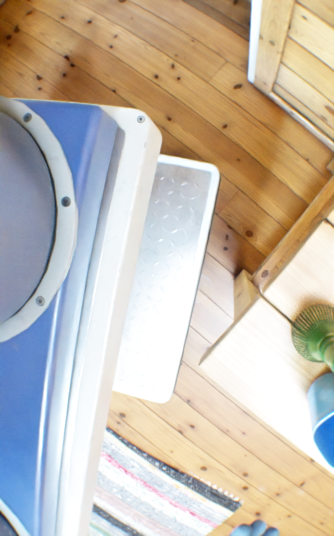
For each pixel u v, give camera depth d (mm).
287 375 395
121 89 1124
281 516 1139
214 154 1096
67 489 281
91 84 1138
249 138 1076
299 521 1129
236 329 401
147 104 1115
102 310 263
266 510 1146
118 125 252
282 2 548
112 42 1117
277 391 398
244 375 403
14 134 190
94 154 222
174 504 1192
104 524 1247
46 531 261
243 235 1100
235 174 1090
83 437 273
